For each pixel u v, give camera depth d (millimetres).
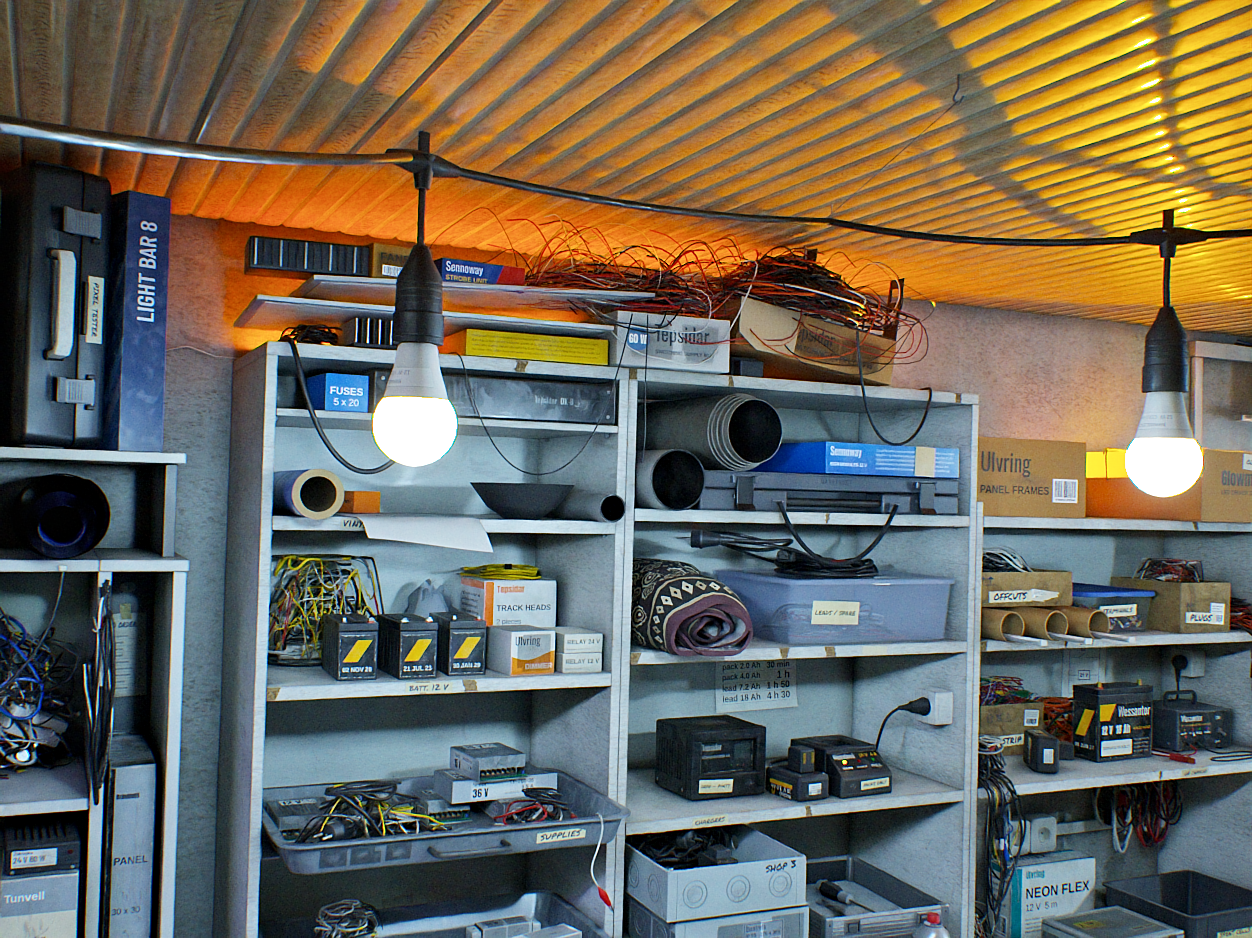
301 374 1940
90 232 1860
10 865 1807
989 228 2193
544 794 2121
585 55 1384
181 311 2271
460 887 2482
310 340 2062
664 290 2197
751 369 2339
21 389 1814
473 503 2502
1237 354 3433
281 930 2164
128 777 1920
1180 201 1964
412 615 2177
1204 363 3414
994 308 3083
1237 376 3470
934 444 2657
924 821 2642
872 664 2827
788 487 2346
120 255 1902
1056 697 3080
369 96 1547
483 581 2328
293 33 1347
